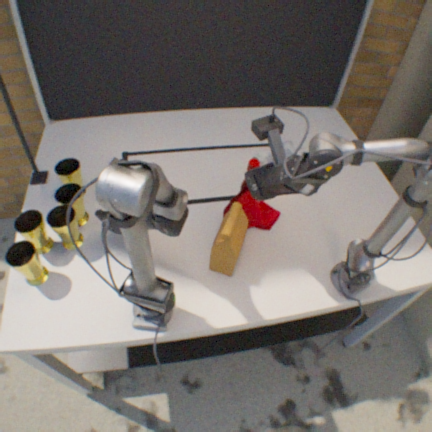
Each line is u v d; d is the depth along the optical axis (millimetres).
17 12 899
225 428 1288
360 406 1369
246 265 930
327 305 867
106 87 1235
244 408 1349
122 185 437
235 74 1308
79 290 835
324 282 913
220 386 1406
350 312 1435
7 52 1128
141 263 592
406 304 1119
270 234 1008
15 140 1471
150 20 1061
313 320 1401
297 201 1106
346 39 1248
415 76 1459
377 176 1232
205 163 1189
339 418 1332
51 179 1083
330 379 1451
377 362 1511
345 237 1023
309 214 1073
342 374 1469
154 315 773
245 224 873
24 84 1260
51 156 1158
